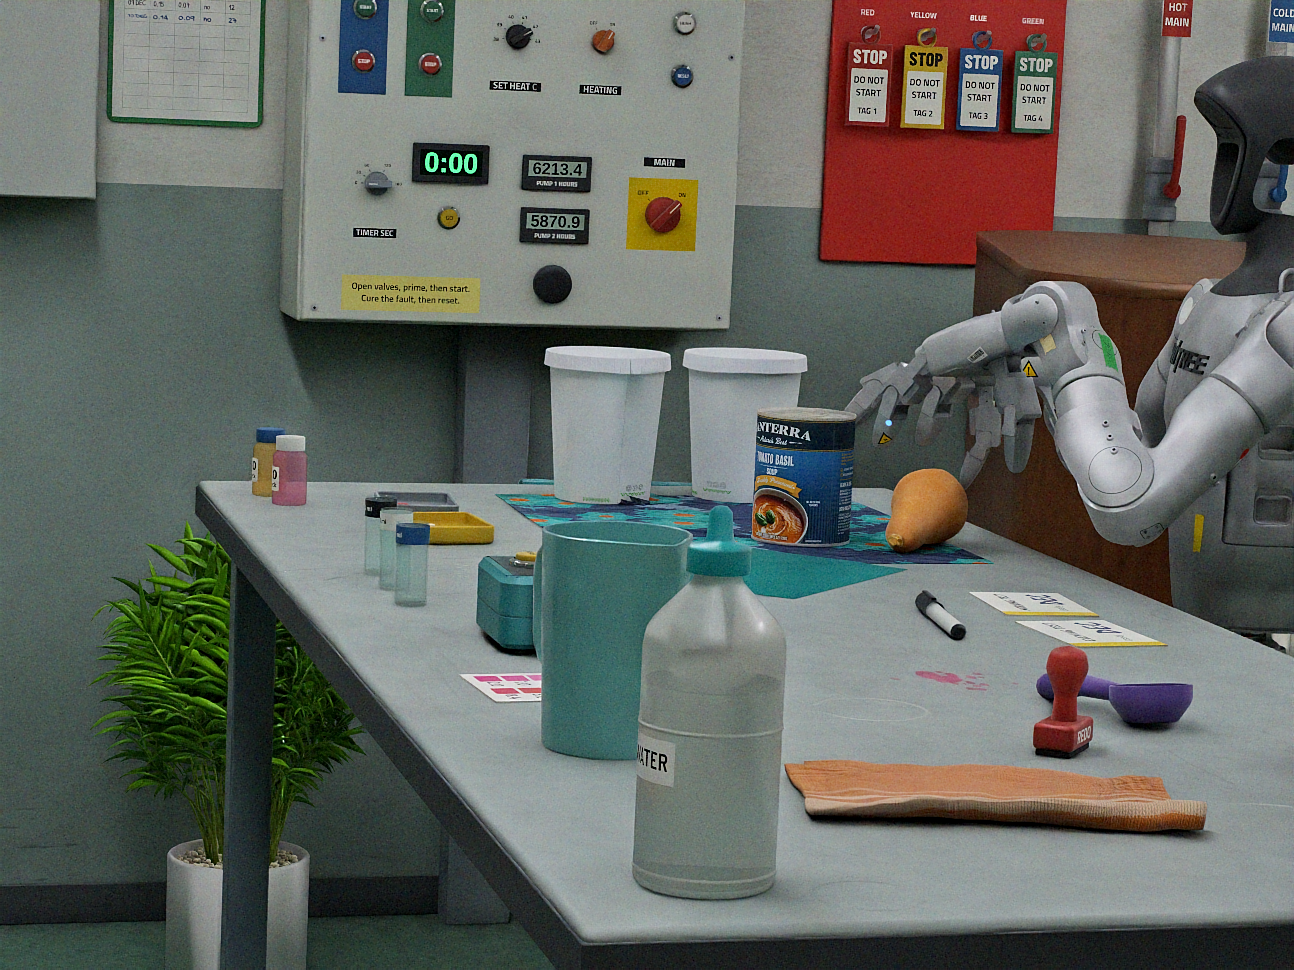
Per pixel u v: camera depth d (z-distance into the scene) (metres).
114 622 4.379
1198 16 4.914
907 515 2.711
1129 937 1.535
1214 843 1.696
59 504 4.566
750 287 4.789
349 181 4.408
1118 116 4.903
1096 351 2.559
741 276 4.782
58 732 4.612
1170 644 2.321
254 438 4.626
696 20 4.504
